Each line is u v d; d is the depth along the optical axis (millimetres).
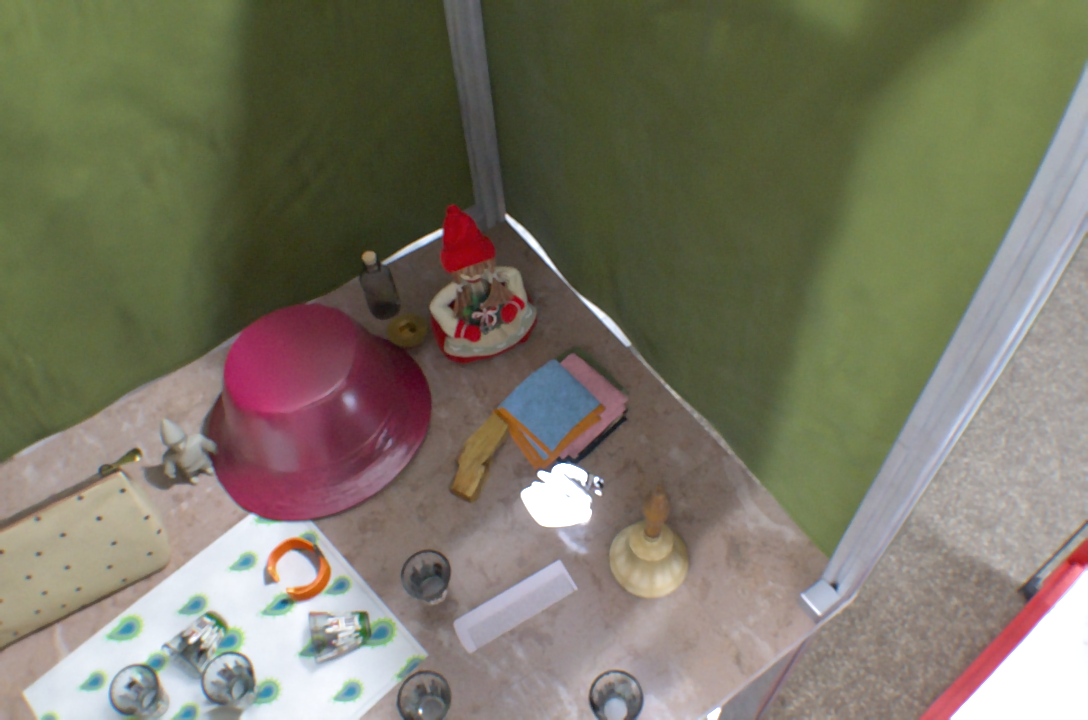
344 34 921
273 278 1086
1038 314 528
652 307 978
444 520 959
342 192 1057
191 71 844
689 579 910
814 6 562
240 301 1085
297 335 950
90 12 751
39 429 1024
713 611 890
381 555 939
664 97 756
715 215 777
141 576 924
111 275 942
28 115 772
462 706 847
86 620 909
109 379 1040
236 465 975
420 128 1066
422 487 983
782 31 597
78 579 871
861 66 554
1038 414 1966
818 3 558
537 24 879
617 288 1042
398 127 1047
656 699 843
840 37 557
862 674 1661
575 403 999
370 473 976
